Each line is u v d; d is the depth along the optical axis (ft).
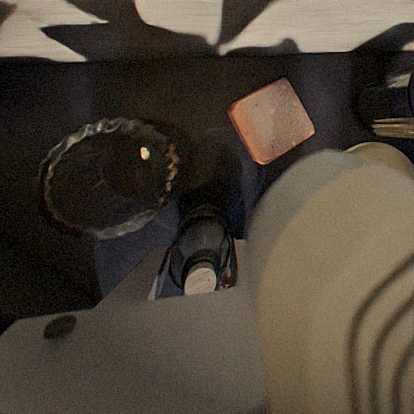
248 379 0.195
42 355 0.207
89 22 0.522
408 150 1.061
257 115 0.778
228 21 0.603
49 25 0.514
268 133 0.779
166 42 0.692
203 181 0.805
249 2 0.521
